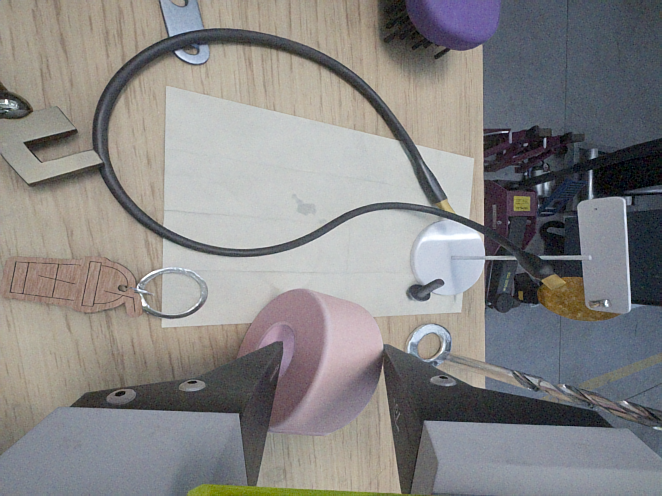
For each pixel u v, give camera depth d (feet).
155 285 0.501
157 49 0.457
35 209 0.432
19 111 0.390
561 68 5.662
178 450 0.212
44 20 0.420
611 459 0.205
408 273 0.706
